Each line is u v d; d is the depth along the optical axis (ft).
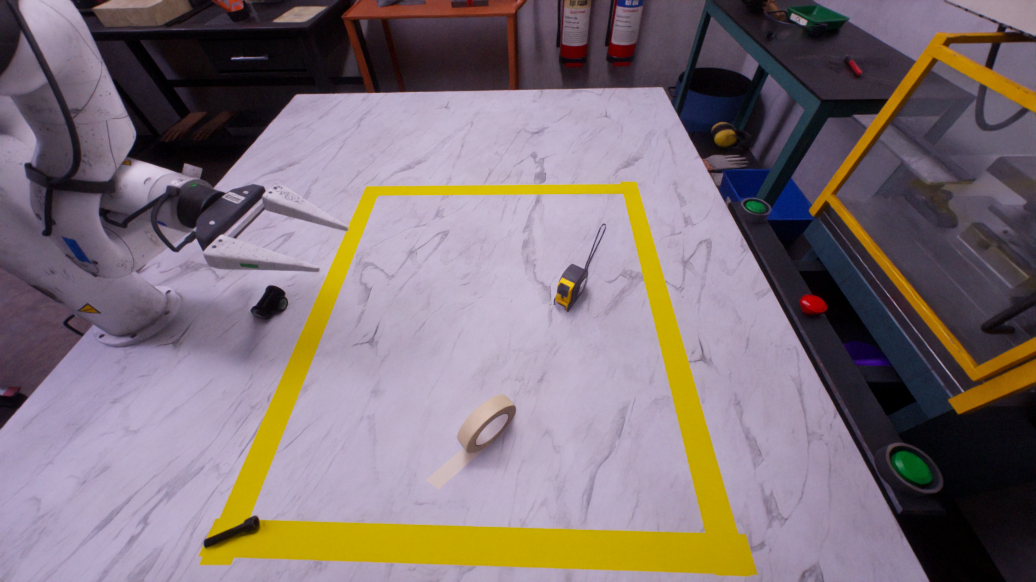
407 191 2.891
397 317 2.133
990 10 1.680
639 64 7.141
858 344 2.597
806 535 1.434
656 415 1.742
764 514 1.481
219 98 7.789
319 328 2.096
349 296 2.239
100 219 1.630
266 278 2.348
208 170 7.484
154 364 1.975
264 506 1.540
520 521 1.485
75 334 5.021
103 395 1.870
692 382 1.841
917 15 3.897
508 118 3.601
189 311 2.195
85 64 1.294
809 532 1.440
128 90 7.699
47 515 1.537
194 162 7.686
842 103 2.891
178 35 5.061
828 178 5.063
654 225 2.579
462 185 2.924
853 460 1.599
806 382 1.828
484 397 1.817
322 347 2.018
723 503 1.508
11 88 1.103
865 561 1.380
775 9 4.004
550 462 1.622
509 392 1.830
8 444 1.726
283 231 2.628
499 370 1.907
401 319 2.123
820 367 1.994
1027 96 1.372
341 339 2.048
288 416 1.779
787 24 3.504
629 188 2.850
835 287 2.856
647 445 1.658
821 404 1.757
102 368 1.967
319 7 5.341
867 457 1.712
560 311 2.133
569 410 1.766
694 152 3.148
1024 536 3.051
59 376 1.943
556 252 2.434
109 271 1.622
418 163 3.139
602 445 1.662
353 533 1.472
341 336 2.060
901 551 1.396
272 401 1.828
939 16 3.687
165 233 1.787
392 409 1.789
